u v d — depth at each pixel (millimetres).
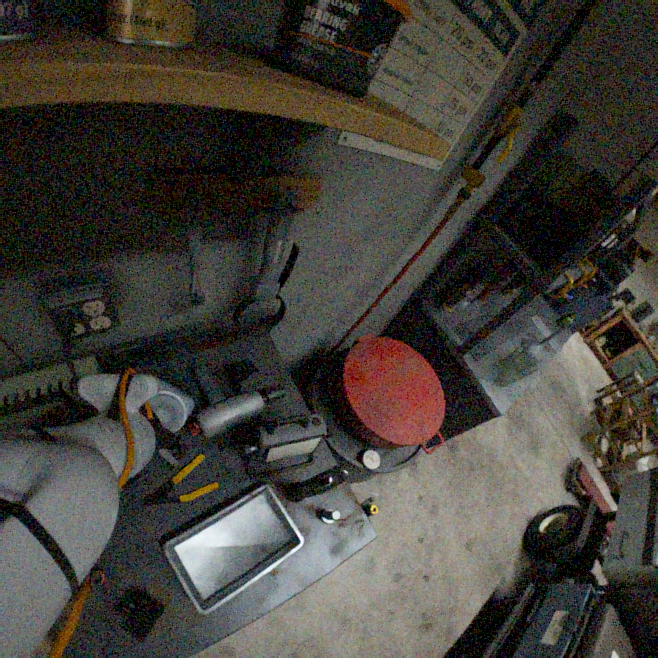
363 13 139
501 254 1216
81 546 99
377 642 1068
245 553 477
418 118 425
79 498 105
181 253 442
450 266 977
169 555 403
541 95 473
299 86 151
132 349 536
